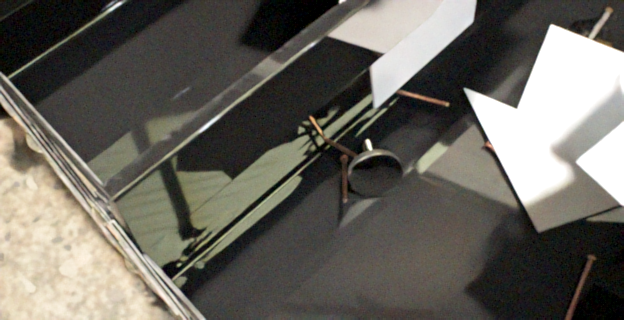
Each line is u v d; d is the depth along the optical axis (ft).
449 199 1.196
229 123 0.707
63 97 0.876
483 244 1.160
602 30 1.361
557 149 1.233
